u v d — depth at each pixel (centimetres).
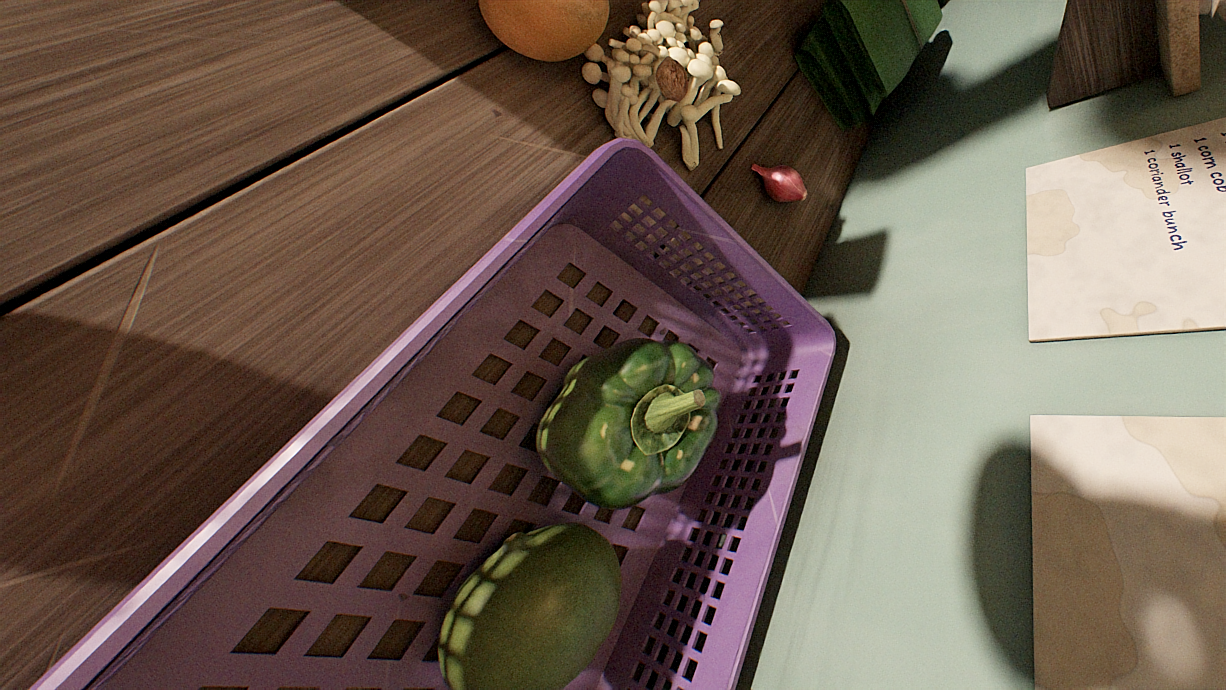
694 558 26.6
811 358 34.2
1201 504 19.4
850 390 33.9
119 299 14.4
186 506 14.7
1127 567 19.1
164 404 14.7
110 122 14.8
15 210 13.3
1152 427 22.3
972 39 73.8
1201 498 19.5
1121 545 19.7
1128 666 17.1
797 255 45.3
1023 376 28.0
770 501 27.6
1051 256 33.0
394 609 18.0
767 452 33.5
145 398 14.5
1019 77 56.4
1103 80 43.7
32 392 13.0
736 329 34.4
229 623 14.9
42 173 13.7
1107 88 44.2
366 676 17.1
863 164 60.4
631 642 24.4
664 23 30.7
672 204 25.6
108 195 14.5
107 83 14.9
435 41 22.7
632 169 23.9
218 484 15.3
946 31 83.3
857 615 23.1
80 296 13.9
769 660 23.6
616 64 26.9
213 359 15.7
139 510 14.1
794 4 53.5
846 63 50.5
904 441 28.7
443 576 19.6
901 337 35.1
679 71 28.4
